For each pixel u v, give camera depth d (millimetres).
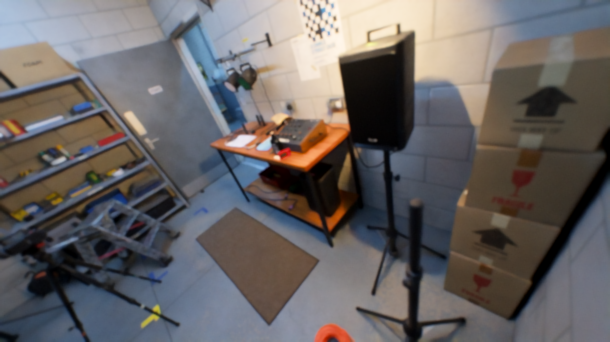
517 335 994
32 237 1172
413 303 791
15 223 2139
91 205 2570
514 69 589
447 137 1216
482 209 861
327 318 1362
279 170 2646
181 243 2448
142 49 2550
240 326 1481
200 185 3400
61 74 2001
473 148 1159
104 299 2076
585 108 544
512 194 758
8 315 2300
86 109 2207
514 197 760
